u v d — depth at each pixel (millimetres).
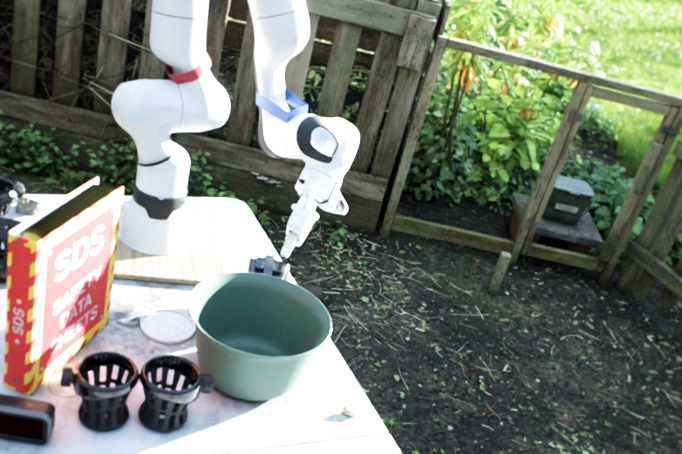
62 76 3565
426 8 3349
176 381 1460
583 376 3239
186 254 1907
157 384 1453
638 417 3089
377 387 2885
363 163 3702
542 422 2926
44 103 3605
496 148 4272
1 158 3580
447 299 3512
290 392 1593
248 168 3716
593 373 3276
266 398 1529
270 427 1497
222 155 3690
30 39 3490
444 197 4345
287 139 1738
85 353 1555
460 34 3725
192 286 1826
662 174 5408
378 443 1525
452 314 3414
